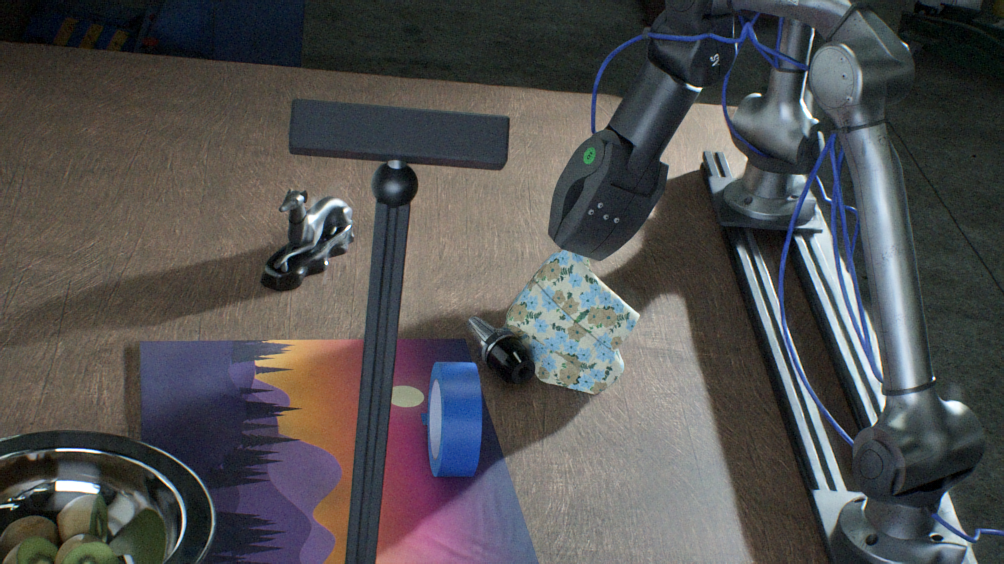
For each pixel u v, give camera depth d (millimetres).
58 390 1684
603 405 1779
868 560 1537
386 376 1022
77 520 1433
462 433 1564
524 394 1779
